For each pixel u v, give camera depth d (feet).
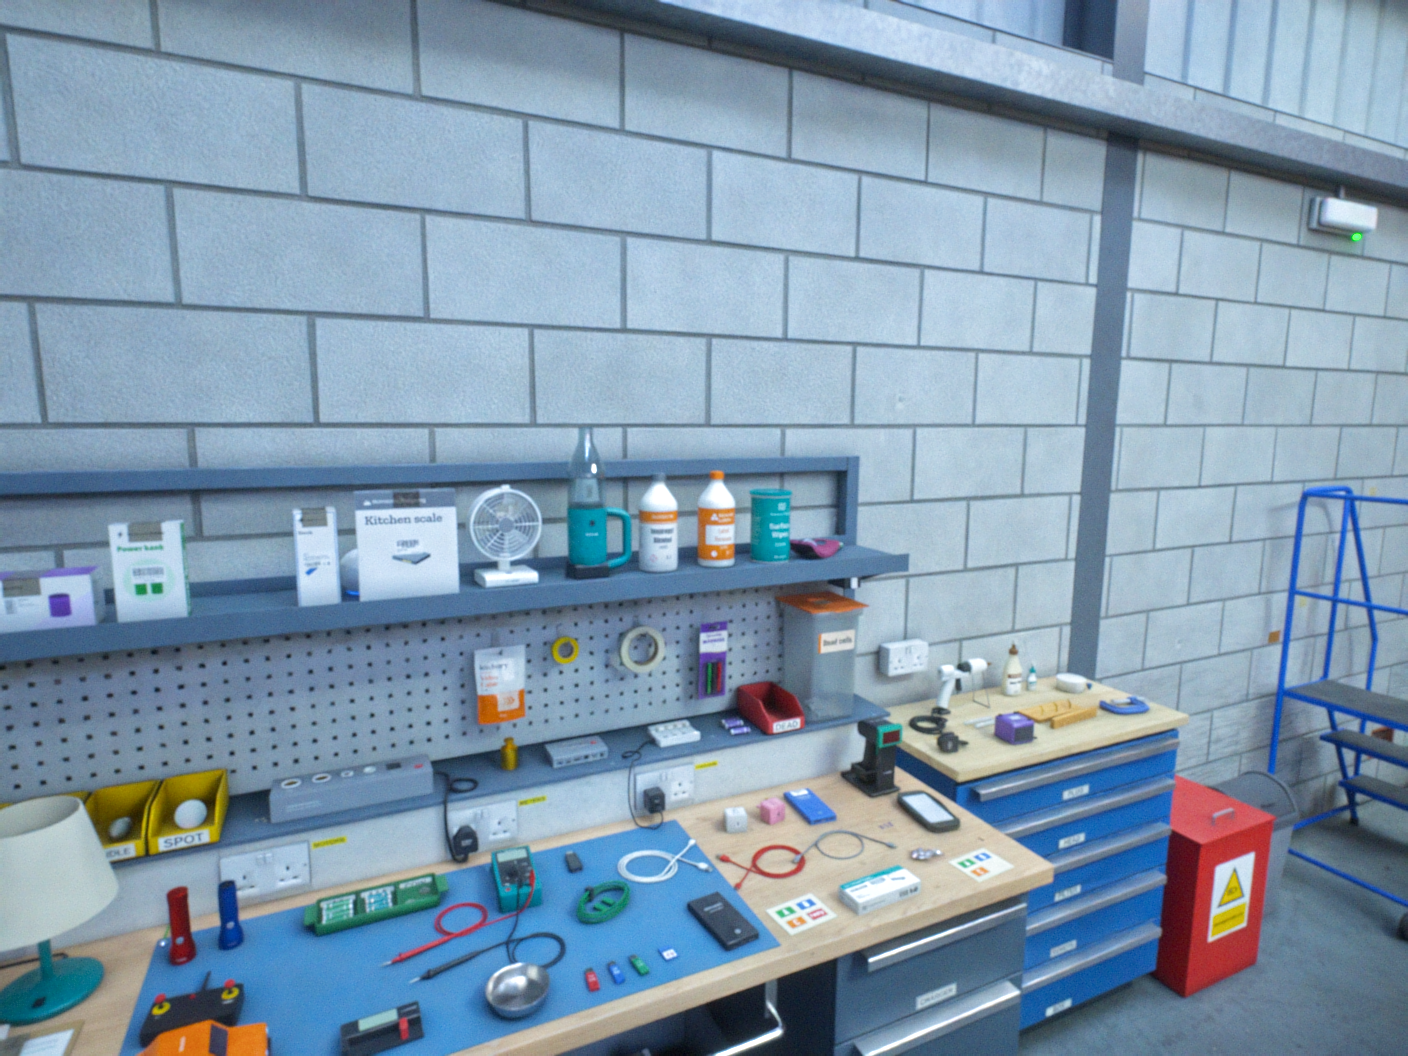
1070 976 7.347
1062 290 7.969
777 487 6.830
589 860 5.281
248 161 4.873
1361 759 11.896
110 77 4.533
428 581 4.905
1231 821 8.177
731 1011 6.100
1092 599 8.788
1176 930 8.050
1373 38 10.727
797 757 6.429
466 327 5.553
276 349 5.069
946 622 7.891
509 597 5.050
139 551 4.240
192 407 4.915
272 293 5.019
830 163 6.630
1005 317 7.691
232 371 4.981
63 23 4.415
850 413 7.071
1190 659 9.738
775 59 6.294
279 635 5.150
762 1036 4.386
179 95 4.681
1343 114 10.662
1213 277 8.948
